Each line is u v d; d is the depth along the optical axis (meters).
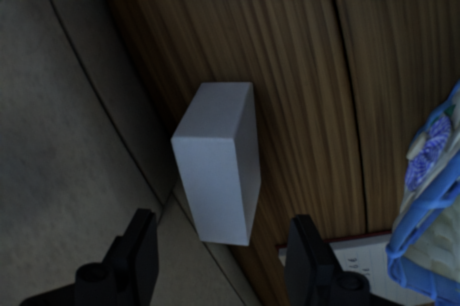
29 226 0.142
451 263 0.189
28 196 0.145
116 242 0.119
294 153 0.266
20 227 0.137
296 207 0.304
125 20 0.219
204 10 0.206
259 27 0.207
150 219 0.125
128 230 0.113
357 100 0.227
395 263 0.159
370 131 0.240
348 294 0.087
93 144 0.197
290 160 0.271
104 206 0.199
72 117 0.182
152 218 0.127
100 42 0.211
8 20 0.137
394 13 0.183
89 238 0.182
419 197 0.143
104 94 0.213
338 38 0.202
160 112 0.264
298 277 0.115
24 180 0.144
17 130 0.143
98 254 0.186
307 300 0.103
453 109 0.166
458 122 0.154
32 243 0.142
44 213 0.153
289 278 0.130
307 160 0.268
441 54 0.191
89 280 0.088
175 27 0.217
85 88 0.195
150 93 0.254
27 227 0.141
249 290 0.415
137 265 0.101
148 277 0.117
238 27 0.210
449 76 0.198
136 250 0.103
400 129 0.233
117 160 0.218
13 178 0.137
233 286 0.372
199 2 0.203
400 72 0.206
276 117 0.248
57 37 0.173
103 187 0.201
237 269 0.388
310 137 0.254
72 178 0.177
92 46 0.203
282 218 0.317
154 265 0.130
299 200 0.298
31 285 0.135
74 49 0.190
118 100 0.226
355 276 0.098
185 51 0.227
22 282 0.130
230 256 0.374
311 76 0.222
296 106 0.239
